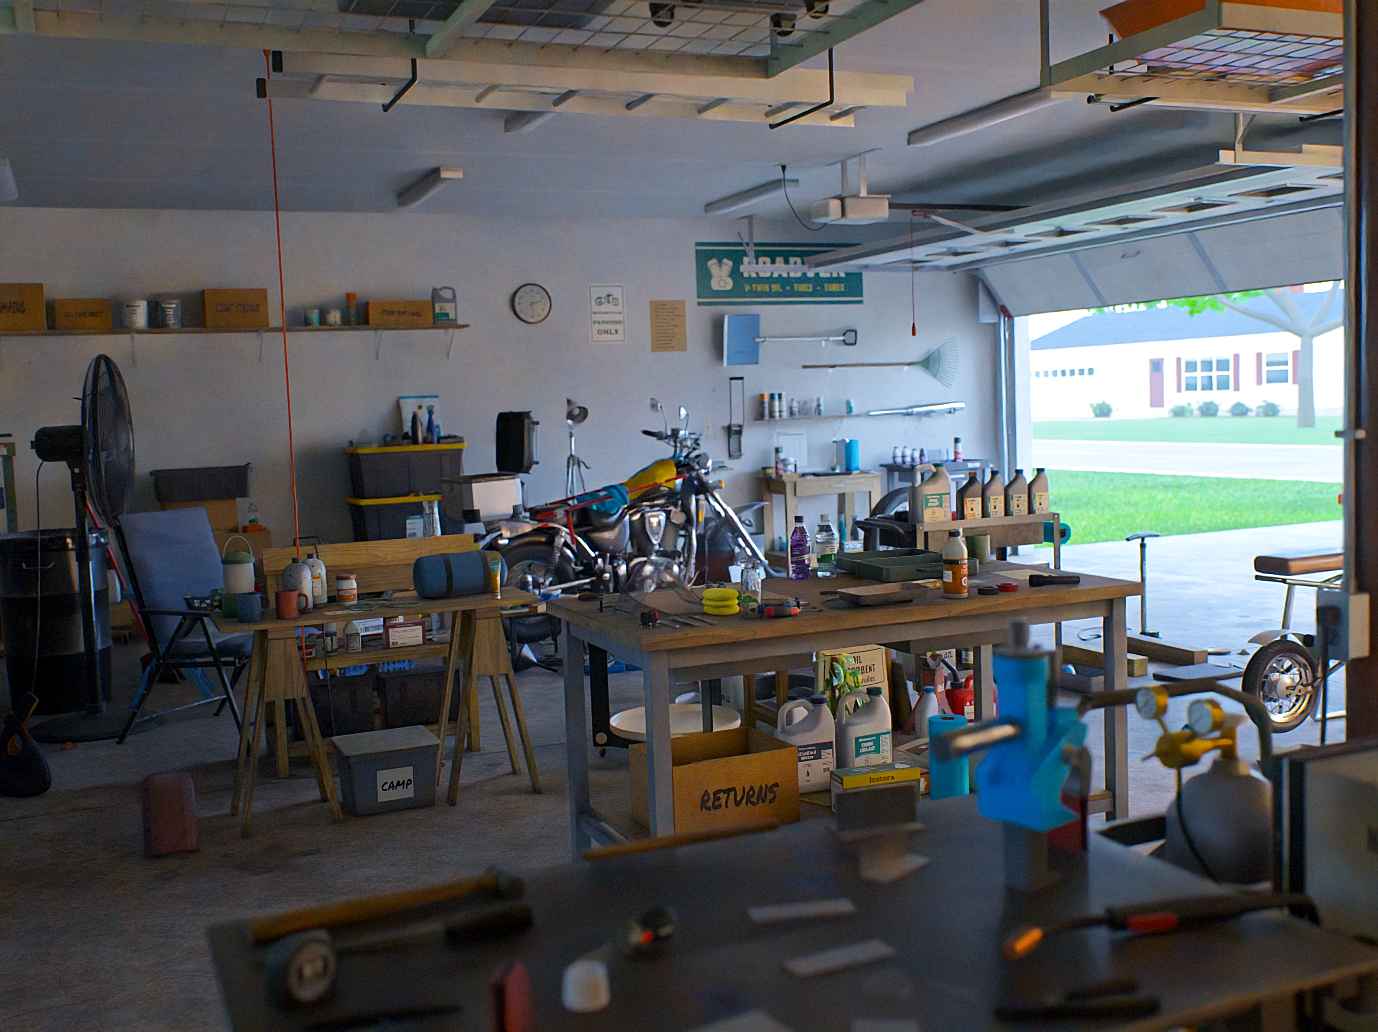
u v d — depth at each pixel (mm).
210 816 5094
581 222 10519
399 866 4456
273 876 4406
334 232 9809
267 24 2798
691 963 1473
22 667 6940
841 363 11473
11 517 8897
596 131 7230
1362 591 2256
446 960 1506
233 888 4308
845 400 11510
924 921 1564
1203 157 8843
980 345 11998
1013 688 1629
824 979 1420
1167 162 8990
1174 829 2057
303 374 9786
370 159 7787
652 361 10815
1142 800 4854
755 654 3687
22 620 6909
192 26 2798
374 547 5668
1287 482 19015
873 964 1452
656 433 9107
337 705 5703
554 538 8380
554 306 10477
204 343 9515
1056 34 5589
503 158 7917
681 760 4166
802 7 3010
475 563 5273
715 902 1647
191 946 3849
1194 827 2019
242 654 5989
